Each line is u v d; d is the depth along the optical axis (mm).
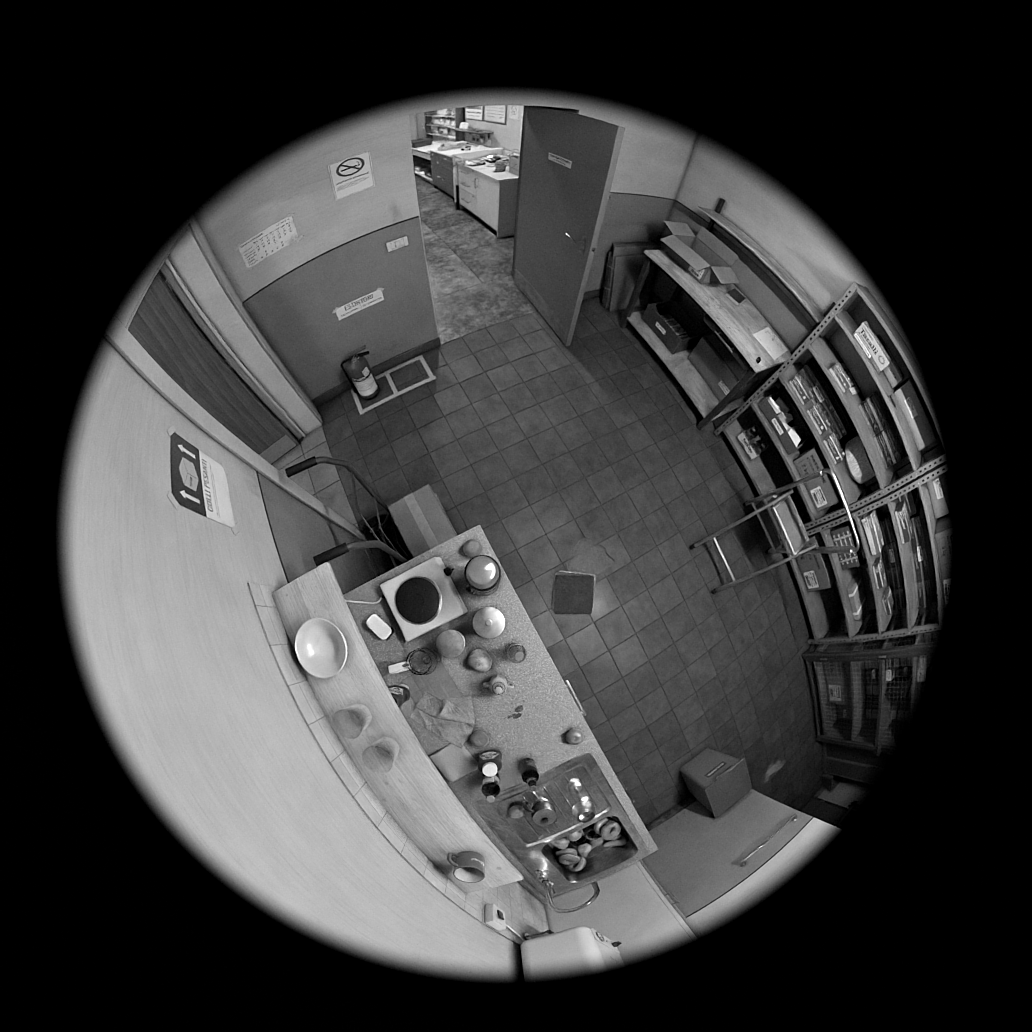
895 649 1017
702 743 2066
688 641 2219
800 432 1936
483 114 1655
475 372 2563
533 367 2585
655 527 2367
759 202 927
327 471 2386
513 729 1265
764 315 1769
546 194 1551
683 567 2317
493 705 1283
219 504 746
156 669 315
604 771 1231
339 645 827
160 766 195
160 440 507
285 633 828
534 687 1300
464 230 2986
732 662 2189
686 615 2254
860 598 1636
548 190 1502
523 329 2662
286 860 298
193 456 661
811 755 1971
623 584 2287
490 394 2526
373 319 2021
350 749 778
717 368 2251
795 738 2032
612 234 2018
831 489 1630
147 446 448
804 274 1117
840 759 1602
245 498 917
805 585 2163
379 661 1302
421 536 1861
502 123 1705
